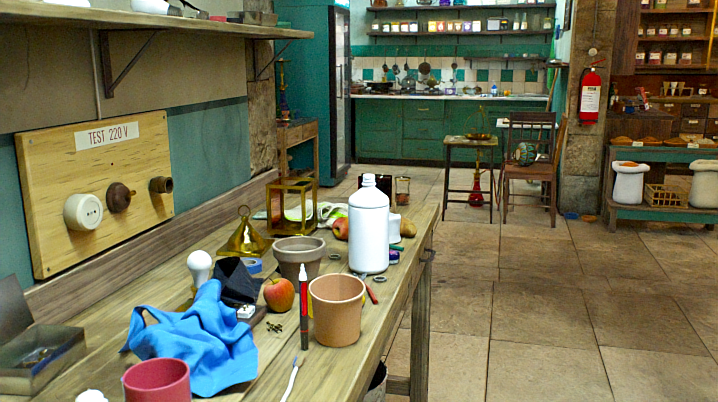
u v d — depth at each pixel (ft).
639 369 8.554
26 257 3.414
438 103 23.071
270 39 6.191
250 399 2.838
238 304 3.771
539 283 11.762
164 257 4.709
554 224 15.448
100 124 3.856
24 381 2.840
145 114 4.339
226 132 5.775
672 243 14.226
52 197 3.480
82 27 3.666
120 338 3.450
